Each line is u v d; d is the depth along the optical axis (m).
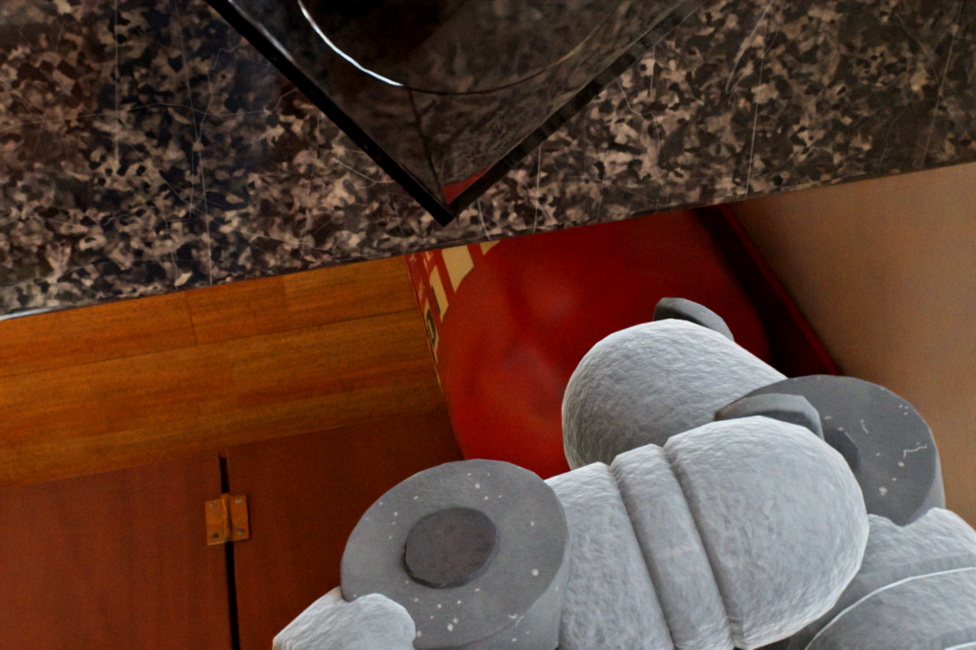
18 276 0.378
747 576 0.149
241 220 0.381
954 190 0.589
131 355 1.298
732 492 0.150
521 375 0.742
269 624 1.066
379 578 0.153
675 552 0.149
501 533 0.152
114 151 0.368
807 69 0.386
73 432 1.322
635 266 0.748
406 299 1.314
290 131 0.372
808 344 0.772
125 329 1.286
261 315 1.299
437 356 0.821
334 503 1.170
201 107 0.366
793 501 0.150
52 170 0.368
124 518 1.176
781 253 0.817
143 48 0.358
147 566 1.127
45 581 1.123
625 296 0.739
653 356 0.183
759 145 0.393
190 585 1.105
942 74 0.392
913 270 0.643
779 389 0.174
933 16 0.385
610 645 0.150
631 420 0.180
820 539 0.150
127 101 0.363
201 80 0.363
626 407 0.181
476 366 0.758
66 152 0.366
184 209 0.377
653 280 0.745
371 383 1.345
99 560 1.137
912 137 0.399
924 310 0.638
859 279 0.708
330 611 0.152
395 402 1.357
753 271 0.846
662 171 0.392
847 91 0.390
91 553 1.145
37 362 1.287
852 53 0.386
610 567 0.149
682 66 0.380
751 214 0.859
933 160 0.403
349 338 1.322
